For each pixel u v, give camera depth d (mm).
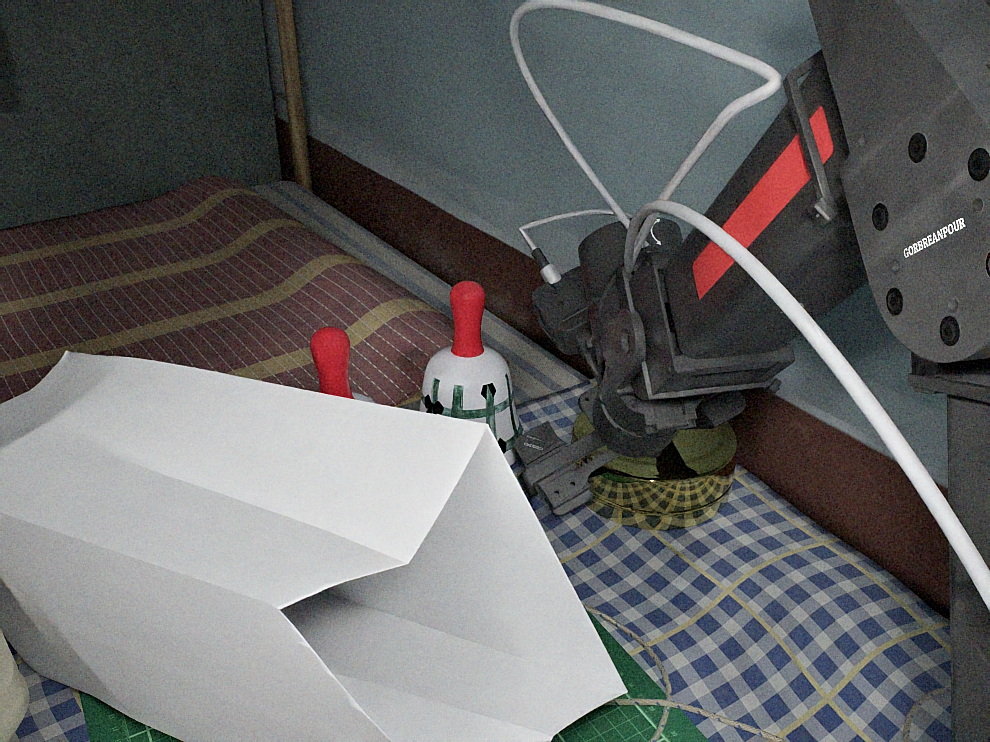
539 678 414
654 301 429
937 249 206
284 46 1373
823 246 302
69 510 351
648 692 544
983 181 190
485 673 420
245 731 382
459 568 408
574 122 916
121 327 966
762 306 354
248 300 1023
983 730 232
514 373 887
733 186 343
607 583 630
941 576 689
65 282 1070
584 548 662
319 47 1393
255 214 1186
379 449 336
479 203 1116
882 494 715
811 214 281
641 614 604
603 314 522
